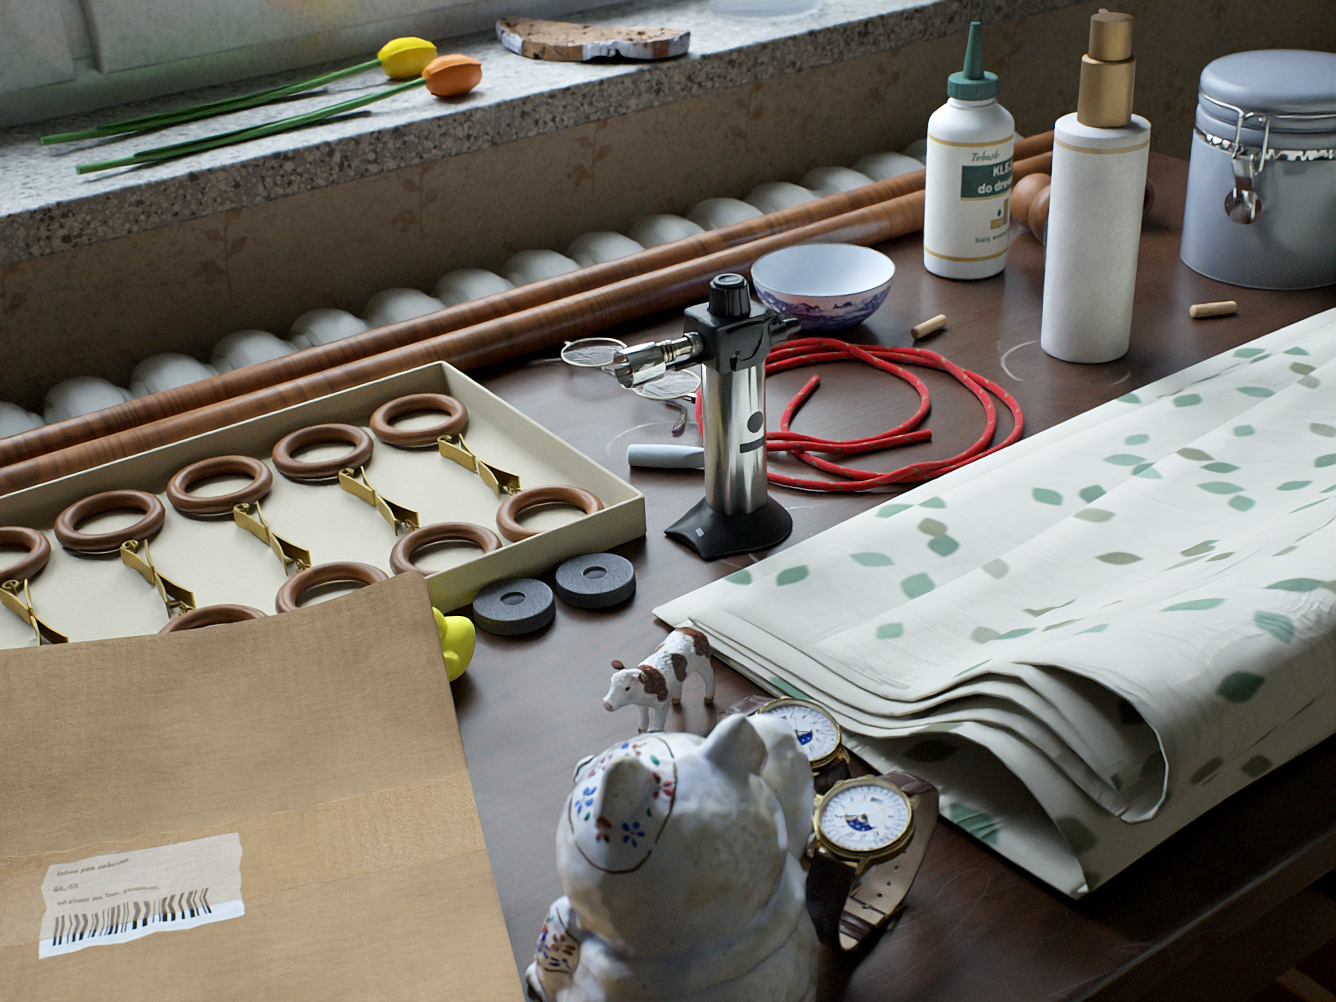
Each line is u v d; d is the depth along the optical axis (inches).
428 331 42.43
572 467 36.45
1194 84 70.05
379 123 48.06
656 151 55.28
